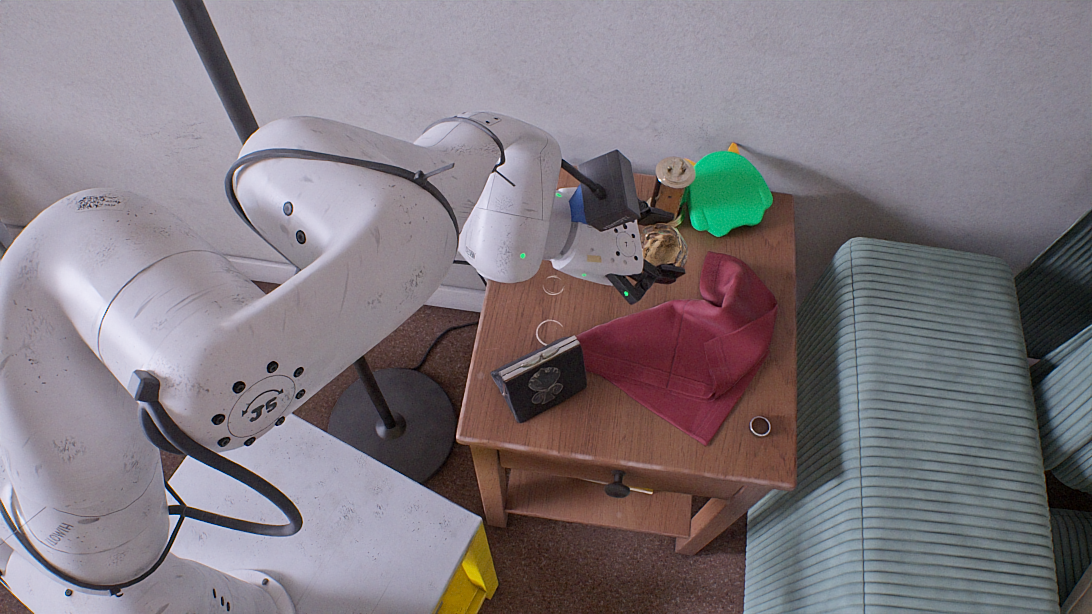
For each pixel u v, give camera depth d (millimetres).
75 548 435
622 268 826
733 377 950
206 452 357
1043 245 1162
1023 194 1067
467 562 1017
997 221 1130
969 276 1022
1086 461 917
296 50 1039
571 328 997
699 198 1047
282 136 432
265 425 386
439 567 830
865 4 835
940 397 939
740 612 1371
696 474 910
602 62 978
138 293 361
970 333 981
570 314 1006
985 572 836
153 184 1409
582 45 958
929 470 895
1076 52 836
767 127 1036
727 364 964
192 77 1120
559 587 1390
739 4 864
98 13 1024
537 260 685
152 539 477
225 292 369
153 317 354
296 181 418
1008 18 815
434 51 1005
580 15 916
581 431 931
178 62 1094
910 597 826
